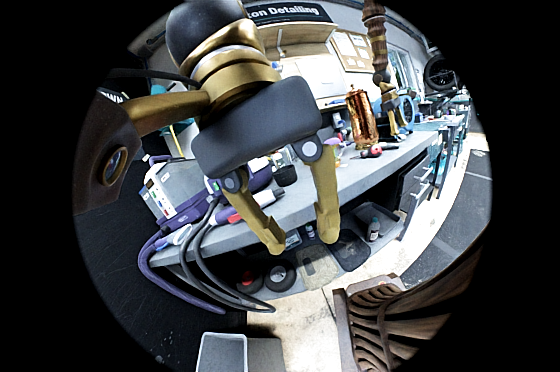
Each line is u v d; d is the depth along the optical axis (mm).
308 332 348
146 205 315
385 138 326
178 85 389
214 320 318
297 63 455
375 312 123
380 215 704
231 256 829
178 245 240
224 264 695
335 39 365
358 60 450
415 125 458
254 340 221
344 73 517
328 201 78
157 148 445
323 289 583
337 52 422
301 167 460
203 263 174
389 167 192
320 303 499
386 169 192
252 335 383
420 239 442
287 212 198
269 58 428
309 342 289
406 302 53
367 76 522
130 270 136
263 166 366
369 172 193
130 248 174
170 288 214
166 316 150
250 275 677
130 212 223
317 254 702
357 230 720
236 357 185
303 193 240
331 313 412
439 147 310
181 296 233
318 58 449
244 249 1002
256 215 94
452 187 431
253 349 179
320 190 74
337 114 618
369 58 430
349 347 165
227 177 72
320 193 76
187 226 280
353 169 239
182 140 556
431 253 309
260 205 237
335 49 412
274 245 101
